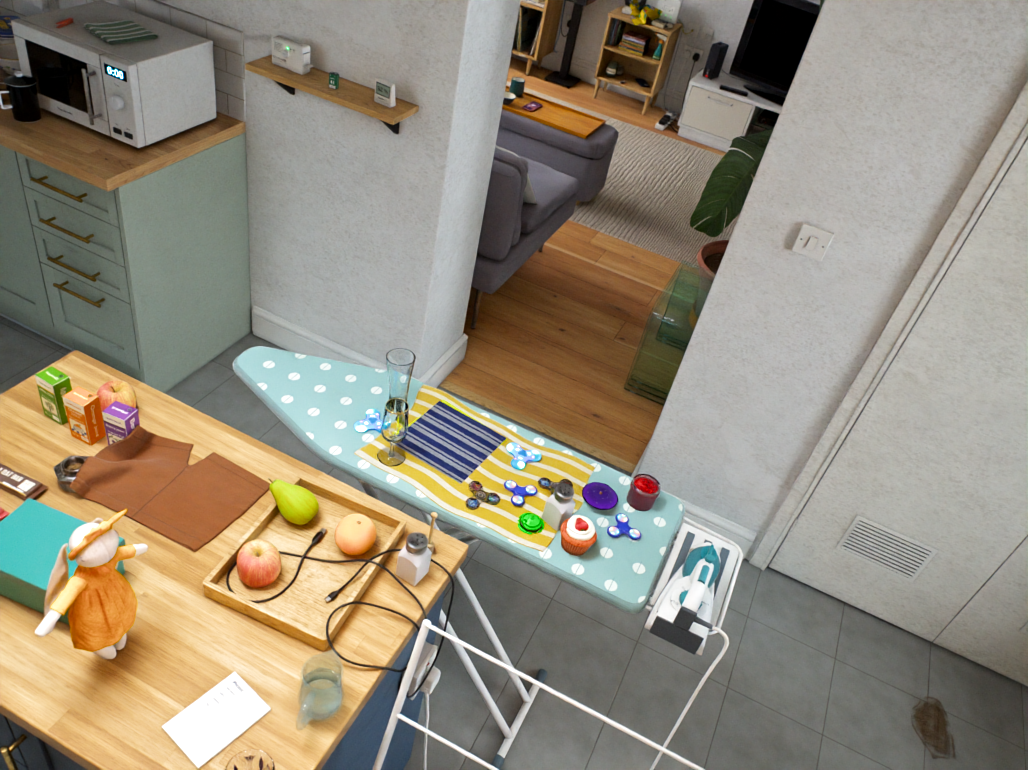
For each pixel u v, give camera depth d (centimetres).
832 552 276.7
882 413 242.1
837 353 238.1
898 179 206.5
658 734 236.4
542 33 617.7
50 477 154.9
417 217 276.2
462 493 174.4
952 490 245.7
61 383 160.2
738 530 287.2
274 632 138.6
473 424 191.1
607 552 169.1
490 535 167.4
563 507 167.1
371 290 302.7
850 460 255.1
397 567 150.3
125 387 167.0
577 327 387.9
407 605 147.3
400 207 277.0
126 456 159.9
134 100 245.1
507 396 340.1
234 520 154.5
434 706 230.9
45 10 296.9
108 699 125.2
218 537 151.2
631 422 341.4
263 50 267.0
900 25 189.0
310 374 194.8
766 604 280.1
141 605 138.1
